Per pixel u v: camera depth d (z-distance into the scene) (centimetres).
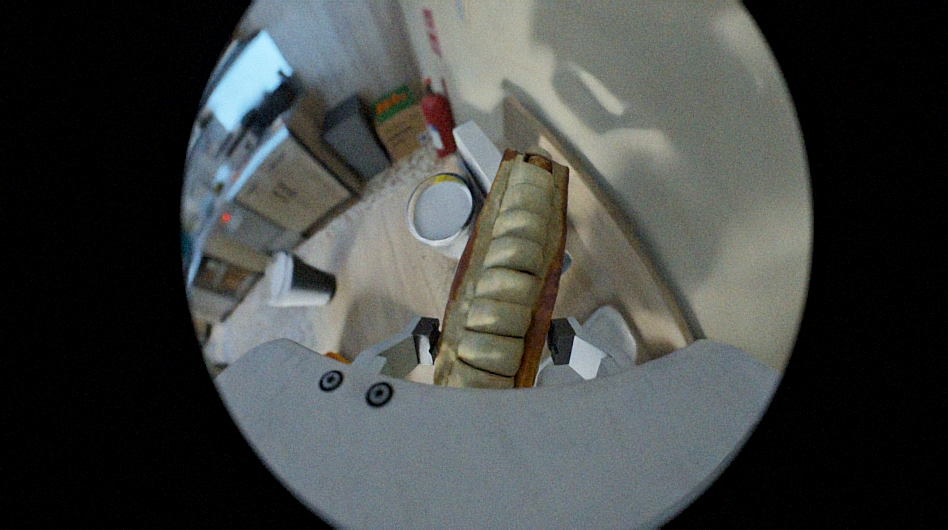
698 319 14.2
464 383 6.4
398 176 154.0
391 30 99.1
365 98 129.3
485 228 10.5
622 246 19.6
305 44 65.6
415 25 75.7
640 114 13.9
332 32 73.4
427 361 7.4
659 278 16.4
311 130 92.9
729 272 9.8
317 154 95.8
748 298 7.7
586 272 26.1
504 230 9.6
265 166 67.6
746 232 7.6
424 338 7.3
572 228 29.0
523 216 9.3
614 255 21.7
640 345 20.9
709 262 11.9
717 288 11.3
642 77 11.8
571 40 16.0
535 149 12.0
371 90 127.5
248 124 55.1
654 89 11.4
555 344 8.0
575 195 24.7
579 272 26.1
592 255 27.0
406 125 139.8
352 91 117.3
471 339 7.4
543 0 15.2
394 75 129.9
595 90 17.3
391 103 130.2
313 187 105.5
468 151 21.0
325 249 29.4
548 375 20.6
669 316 15.1
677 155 12.2
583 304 24.3
